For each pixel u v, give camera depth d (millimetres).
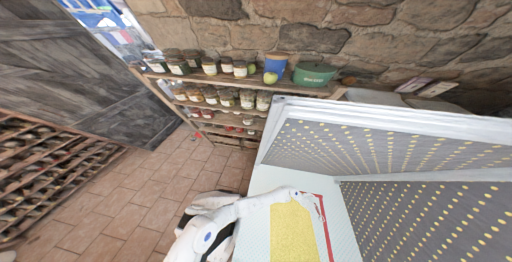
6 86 701
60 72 869
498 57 489
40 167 1049
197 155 1776
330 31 503
